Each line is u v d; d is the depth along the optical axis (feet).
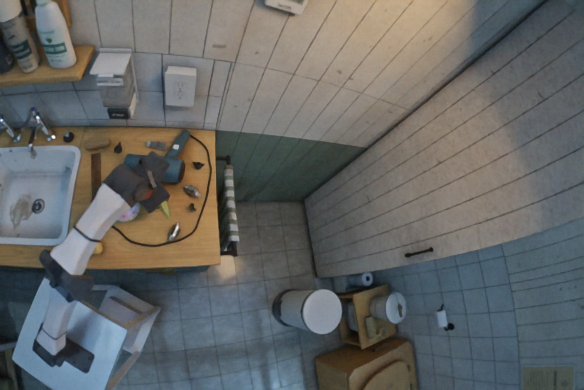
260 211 5.783
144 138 2.449
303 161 4.155
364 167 4.054
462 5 1.430
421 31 1.766
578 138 1.156
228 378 4.013
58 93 1.601
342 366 4.077
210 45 1.722
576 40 0.950
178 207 2.358
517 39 1.525
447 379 3.497
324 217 5.273
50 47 0.956
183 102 2.136
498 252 3.047
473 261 3.472
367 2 1.499
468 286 3.506
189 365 3.827
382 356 4.079
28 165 1.892
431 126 2.764
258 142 3.349
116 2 1.104
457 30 1.713
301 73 2.222
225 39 1.699
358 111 2.960
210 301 4.527
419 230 2.981
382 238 3.641
